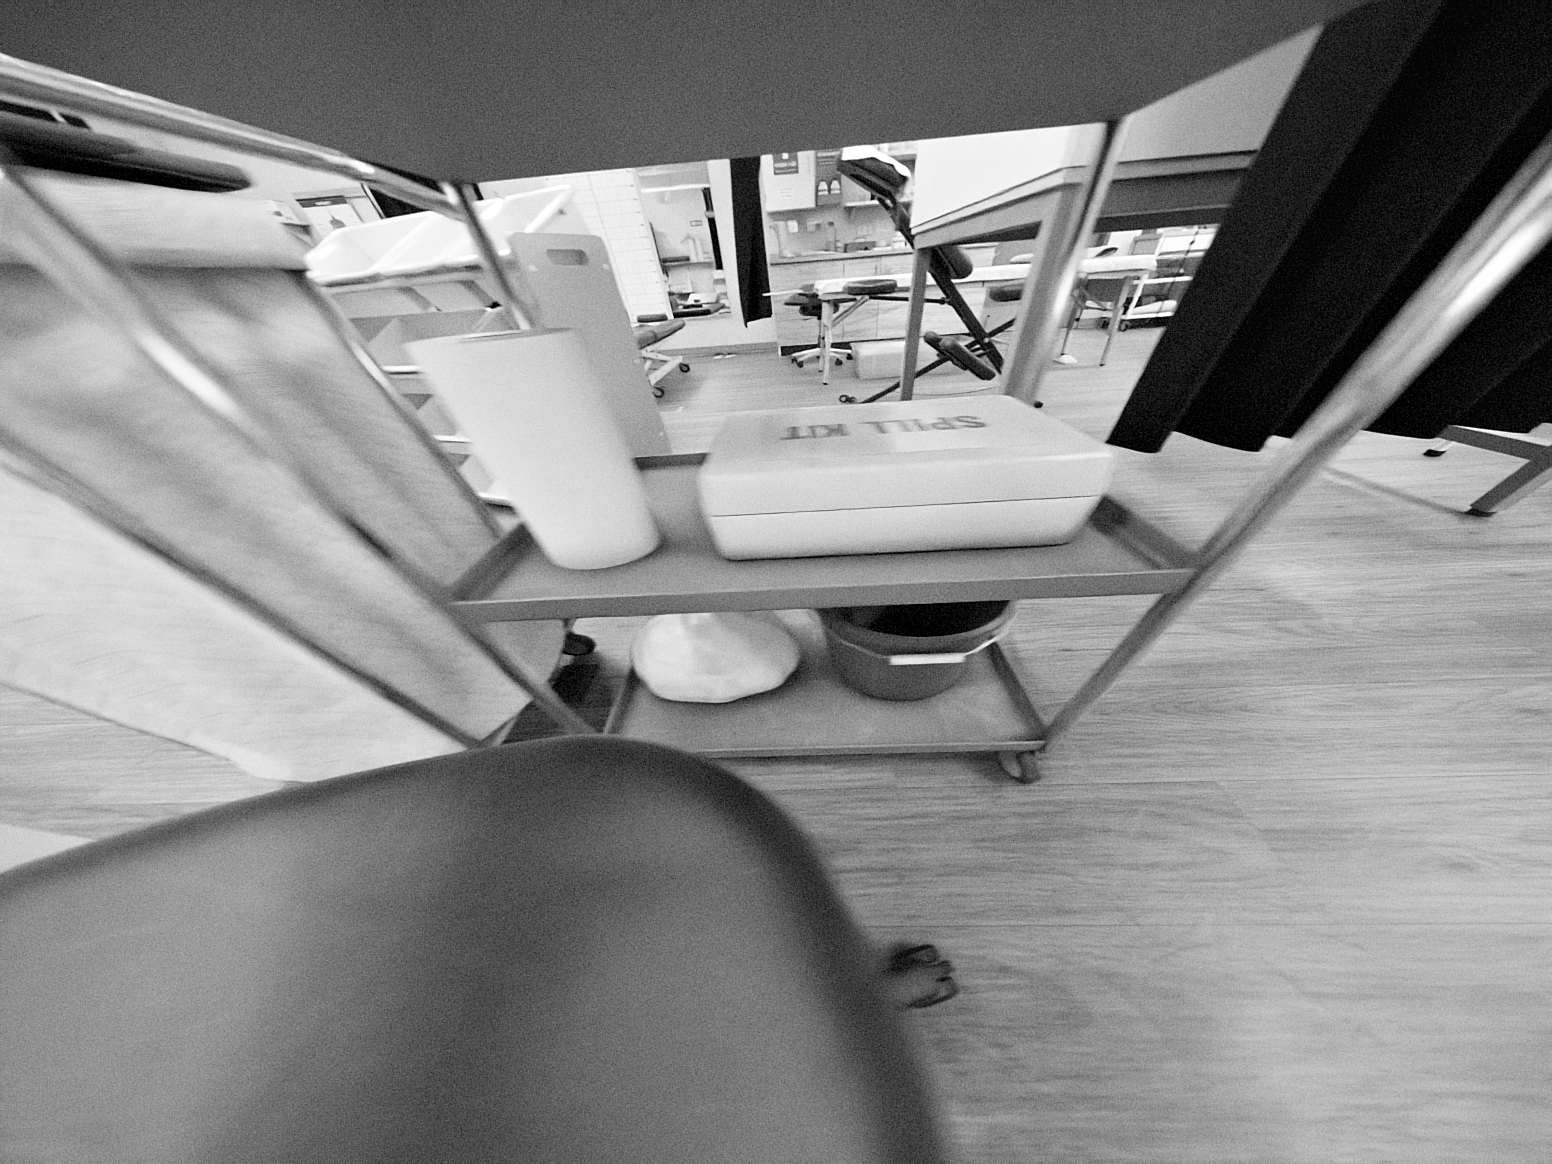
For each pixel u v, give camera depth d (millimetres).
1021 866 567
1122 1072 419
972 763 688
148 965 124
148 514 333
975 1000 466
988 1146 389
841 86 268
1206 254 536
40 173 290
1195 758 670
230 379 230
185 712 501
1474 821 574
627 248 4155
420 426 574
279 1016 117
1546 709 698
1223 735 699
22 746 848
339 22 172
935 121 347
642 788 183
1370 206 486
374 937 131
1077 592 346
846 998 149
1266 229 487
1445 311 197
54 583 367
